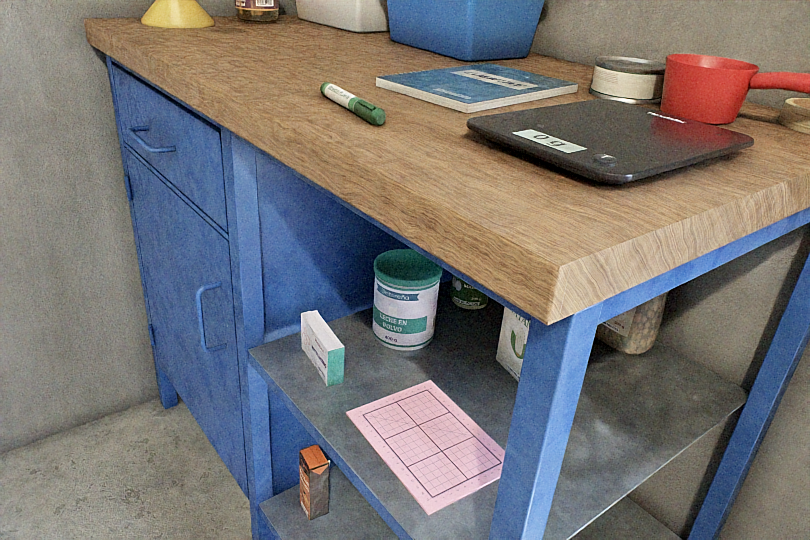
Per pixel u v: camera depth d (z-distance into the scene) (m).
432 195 0.427
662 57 0.865
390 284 0.863
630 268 0.400
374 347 0.910
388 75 0.732
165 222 1.047
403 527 0.638
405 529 0.636
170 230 1.035
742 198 0.466
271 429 1.004
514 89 0.708
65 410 1.351
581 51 0.965
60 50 1.066
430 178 0.458
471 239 0.397
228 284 0.873
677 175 0.502
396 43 1.028
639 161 0.469
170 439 1.369
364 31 1.105
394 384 0.838
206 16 1.061
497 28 0.906
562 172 0.490
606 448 0.756
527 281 0.366
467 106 0.635
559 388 0.409
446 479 0.692
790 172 0.530
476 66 0.823
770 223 0.527
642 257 0.404
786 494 0.879
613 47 0.920
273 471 1.049
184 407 1.462
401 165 0.480
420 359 0.892
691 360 0.933
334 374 0.818
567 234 0.384
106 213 1.230
